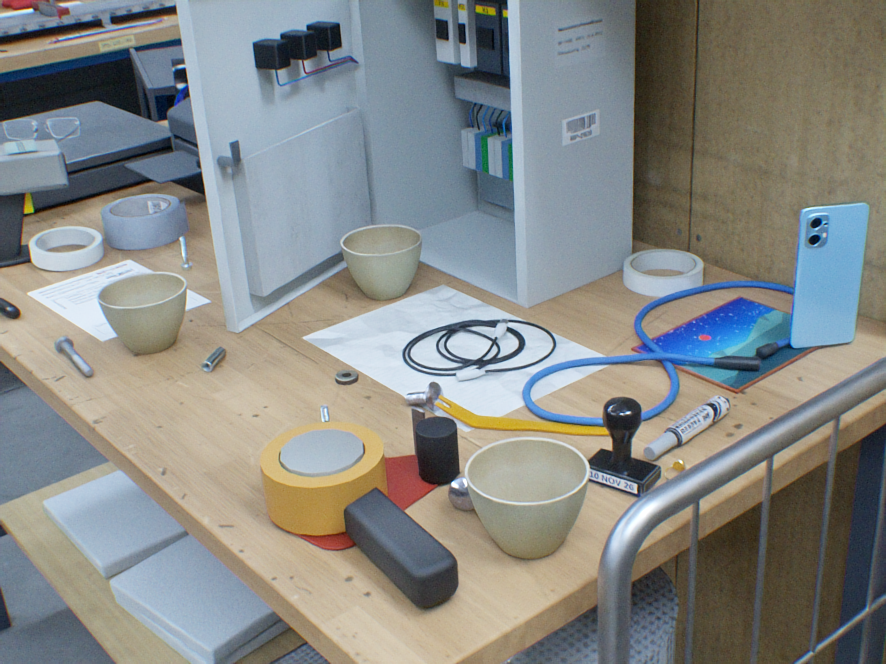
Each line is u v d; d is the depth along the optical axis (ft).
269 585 3.059
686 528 3.205
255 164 4.319
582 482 2.980
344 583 3.034
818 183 4.329
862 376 3.202
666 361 3.980
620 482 3.316
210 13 4.076
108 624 6.263
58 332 4.557
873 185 4.149
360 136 4.864
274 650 5.998
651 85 4.819
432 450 3.359
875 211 4.176
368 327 4.431
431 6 4.968
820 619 5.038
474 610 2.907
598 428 3.642
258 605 6.033
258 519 3.320
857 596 4.436
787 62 4.266
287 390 4.013
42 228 5.666
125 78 12.854
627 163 4.608
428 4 4.955
